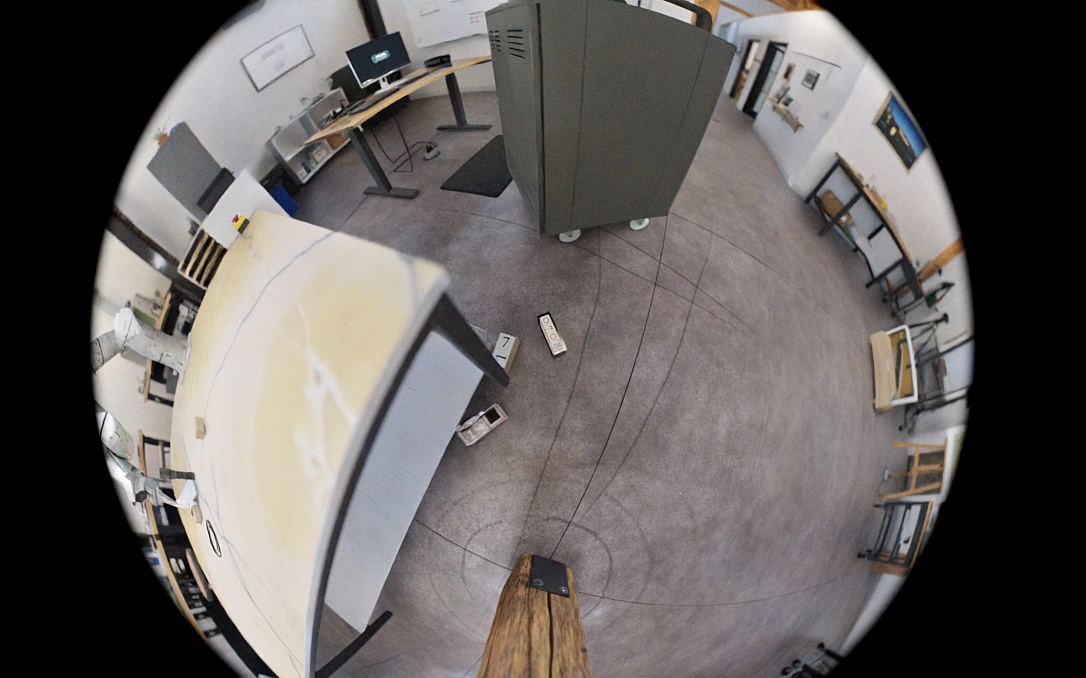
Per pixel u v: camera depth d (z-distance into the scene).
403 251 1.291
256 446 0.222
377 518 0.635
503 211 1.338
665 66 0.351
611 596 0.674
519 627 0.350
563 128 0.568
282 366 0.266
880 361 0.698
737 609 0.494
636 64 0.359
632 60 0.348
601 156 0.693
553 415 0.966
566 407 0.974
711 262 1.174
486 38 1.486
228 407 0.244
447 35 1.426
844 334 0.954
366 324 0.277
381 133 2.098
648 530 0.777
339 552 0.568
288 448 0.224
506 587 0.650
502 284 1.170
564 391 0.995
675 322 1.066
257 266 0.365
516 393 1.002
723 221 1.289
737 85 2.668
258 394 0.252
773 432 0.842
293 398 0.248
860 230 0.937
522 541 0.799
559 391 0.996
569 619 0.421
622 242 1.226
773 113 1.519
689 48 0.269
